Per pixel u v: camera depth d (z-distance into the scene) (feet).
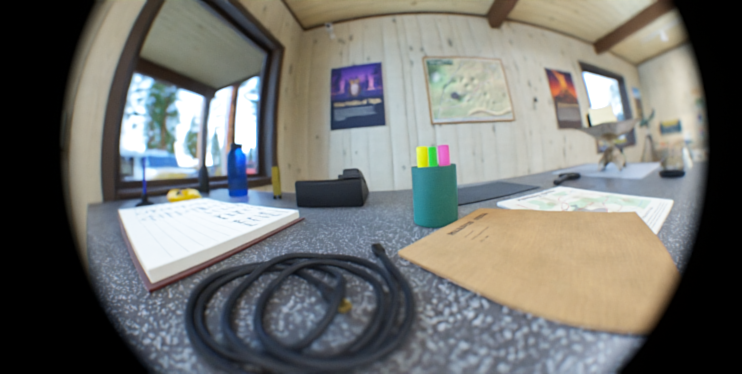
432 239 0.659
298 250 0.633
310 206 1.401
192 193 1.415
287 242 0.700
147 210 0.556
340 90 5.487
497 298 0.276
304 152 5.484
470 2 4.800
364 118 5.356
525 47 5.127
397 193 1.896
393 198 1.655
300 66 5.741
